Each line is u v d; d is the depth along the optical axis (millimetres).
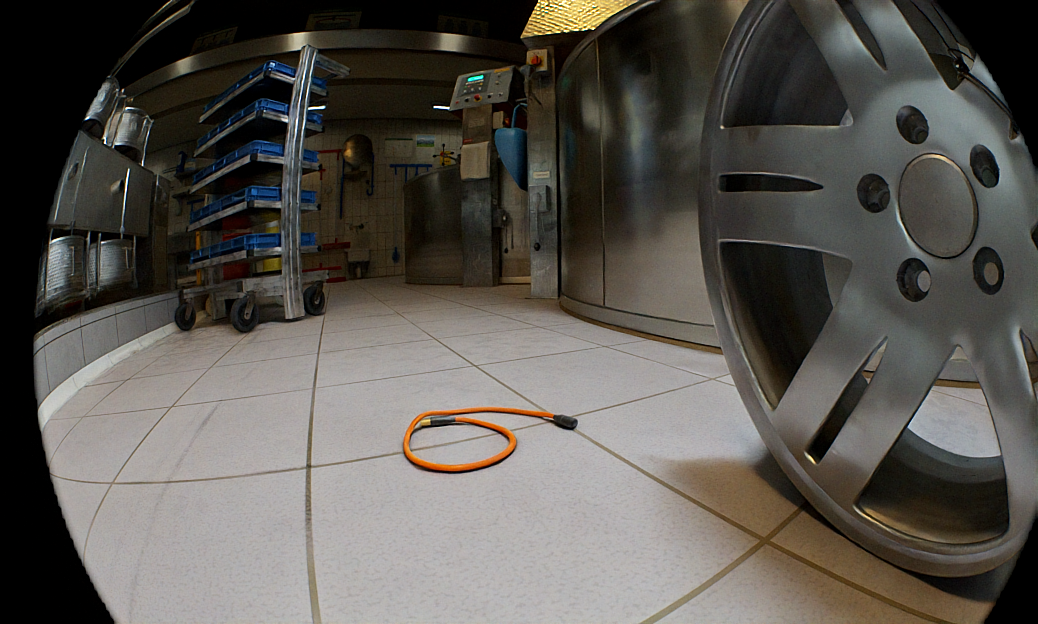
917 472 220
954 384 486
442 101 4648
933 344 168
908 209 173
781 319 351
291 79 1152
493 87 2474
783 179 360
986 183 361
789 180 369
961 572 108
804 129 233
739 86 293
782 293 362
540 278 1893
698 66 715
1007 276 102
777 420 301
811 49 246
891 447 192
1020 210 76
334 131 4645
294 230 1340
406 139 5206
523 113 2759
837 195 227
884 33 127
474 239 2686
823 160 229
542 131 1741
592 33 963
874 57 150
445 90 4281
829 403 245
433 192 2950
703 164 352
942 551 134
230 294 1482
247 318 1178
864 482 212
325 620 174
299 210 1350
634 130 915
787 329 350
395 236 5360
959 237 138
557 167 1778
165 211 1736
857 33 151
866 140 191
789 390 283
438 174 2889
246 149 1110
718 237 348
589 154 1122
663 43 766
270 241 1269
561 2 1453
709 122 331
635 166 938
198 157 1211
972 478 176
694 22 681
